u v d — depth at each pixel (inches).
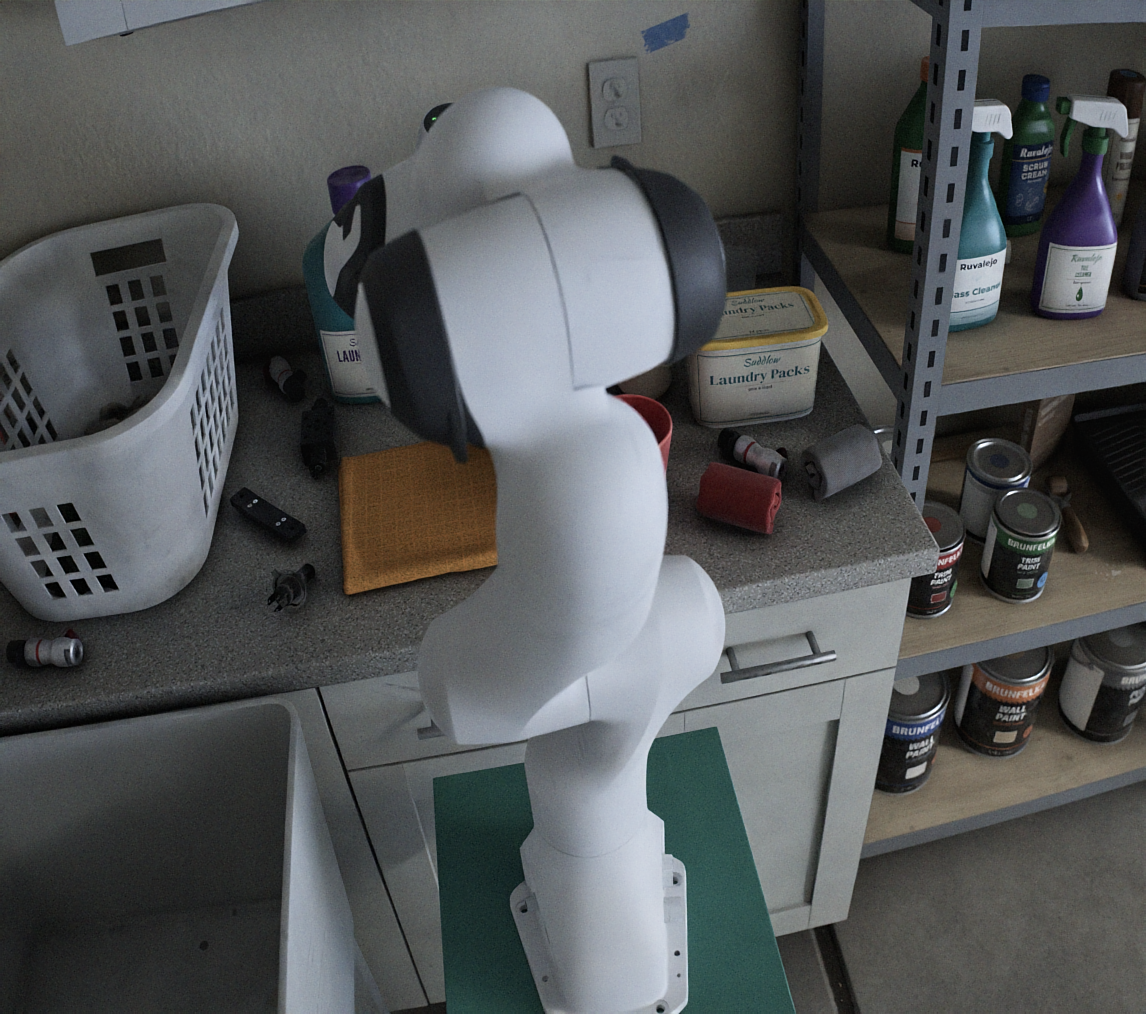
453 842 43.72
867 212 59.99
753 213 60.18
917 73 56.61
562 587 24.02
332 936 42.73
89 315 54.68
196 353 42.31
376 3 50.42
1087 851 69.92
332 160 54.88
